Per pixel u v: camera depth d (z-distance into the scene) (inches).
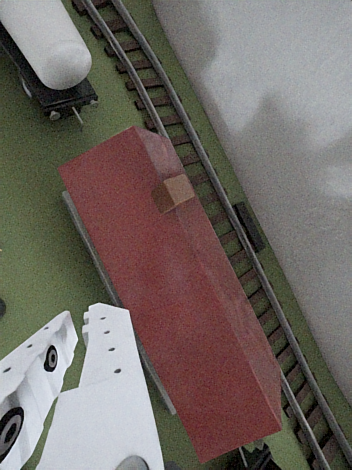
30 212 8.18
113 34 11.16
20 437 2.82
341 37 8.42
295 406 10.66
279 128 10.84
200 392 5.94
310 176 10.60
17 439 2.80
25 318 7.49
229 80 11.78
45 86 8.07
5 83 8.70
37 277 7.87
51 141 8.95
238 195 12.33
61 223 8.53
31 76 7.94
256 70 10.61
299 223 11.83
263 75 10.46
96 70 10.38
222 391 5.89
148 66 11.43
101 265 8.34
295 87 9.70
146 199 5.87
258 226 12.47
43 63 6.99
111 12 11.35
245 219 11.82
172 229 5.84
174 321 5.92
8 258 7.63
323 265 11.65
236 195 12.27
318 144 9.86
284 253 13.13
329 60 8.70
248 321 6.88
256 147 12.07
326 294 12.07
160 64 11.79
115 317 3.75
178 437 8.67
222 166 12.28
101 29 10.69
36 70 7.23
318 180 10.40
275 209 12.56
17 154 8.36
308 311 13.28
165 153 6.82
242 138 12.48
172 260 5.87
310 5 8.79
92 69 10.31
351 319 11.53
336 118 9.06
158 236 5.88
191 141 11.71
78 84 8.60
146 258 5.92
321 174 10.21
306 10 8.87
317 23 8.73
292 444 10.63
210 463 8.98
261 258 12.10
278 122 10.77
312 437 10.61
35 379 3.06
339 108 8.89
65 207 8.69
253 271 11.48
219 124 13.23
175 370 5.97
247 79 11.07
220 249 7.41
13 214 7.94
